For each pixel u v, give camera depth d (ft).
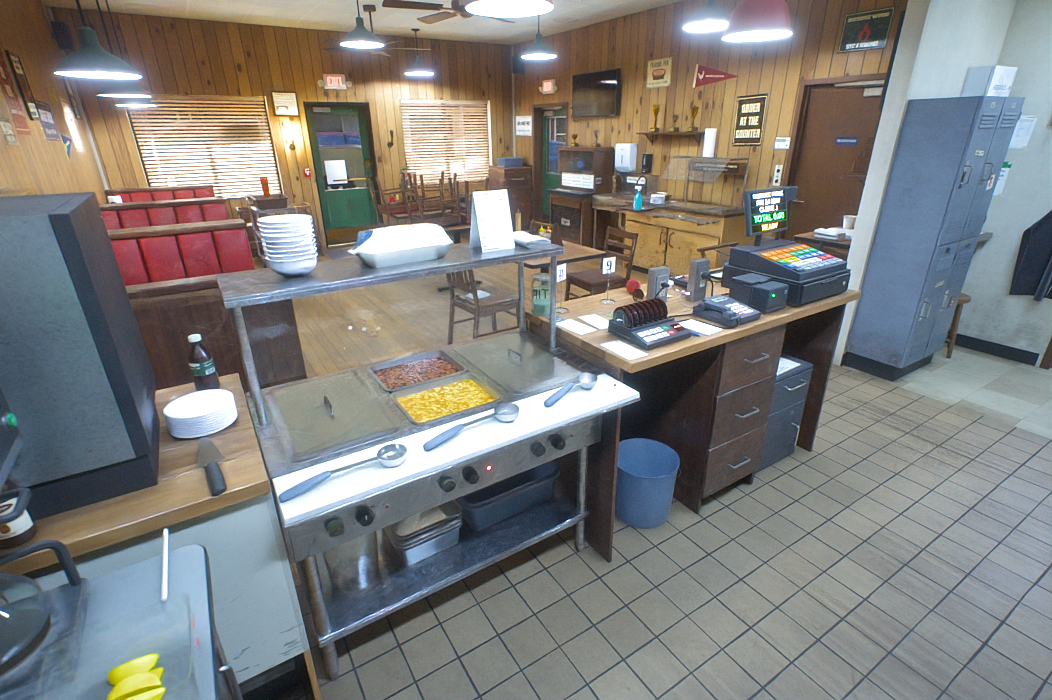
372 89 25.623
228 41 22.081
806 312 7.571
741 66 17.825
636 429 8.882
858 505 8.244
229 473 4.096
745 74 17.765
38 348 3.312
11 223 3.065
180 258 12.504
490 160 30.344
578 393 5.809
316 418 5.331
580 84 24.270
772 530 7.757
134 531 3.626
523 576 7.021
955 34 10.866
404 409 5.496
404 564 6.311
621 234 15.574
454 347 7.046
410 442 4.945
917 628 6.243
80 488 3.711
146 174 22.292
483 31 24.602
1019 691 5.558
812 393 9.292
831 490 8.586
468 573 6.260
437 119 27.983
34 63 14.577
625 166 22.856
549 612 6.496
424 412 5.582
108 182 21.466
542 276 7.279
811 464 9.246
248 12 20.173
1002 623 6.300
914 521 7.903
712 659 5.903
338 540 5.033
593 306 7.786
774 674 5.738
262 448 4.879
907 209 11.117
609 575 7.017
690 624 6.317
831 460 9.349
